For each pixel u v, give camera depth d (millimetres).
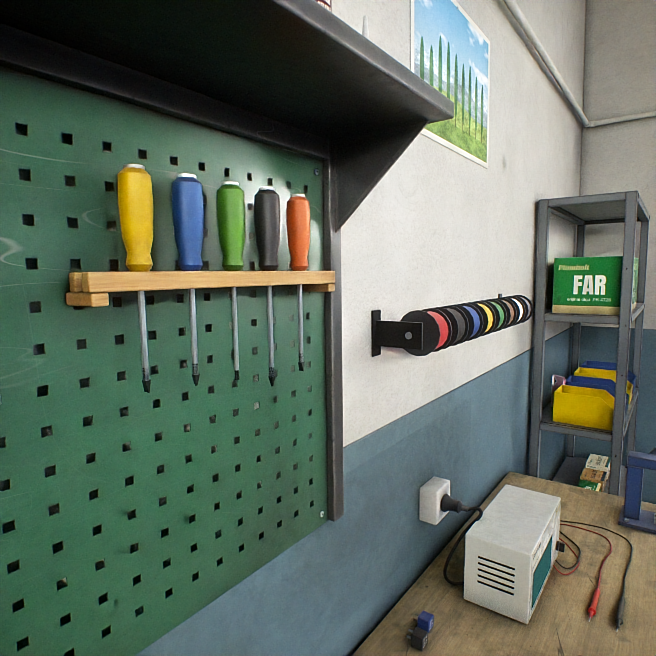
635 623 958
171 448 531
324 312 747
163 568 555
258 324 631
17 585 409
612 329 2597
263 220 572
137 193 431
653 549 1215
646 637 919
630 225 1650
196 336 508
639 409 2556
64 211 423
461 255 1249
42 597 426
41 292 412
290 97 539
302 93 528
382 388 950
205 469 572
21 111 390
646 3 2346
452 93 1139
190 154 528
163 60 439
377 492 960
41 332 414
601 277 1760
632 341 2545
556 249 2206
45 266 413
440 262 1143
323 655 838
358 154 697
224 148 566
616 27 2435
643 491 2582
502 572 975
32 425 412
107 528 474
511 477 1672
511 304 1283
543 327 1863
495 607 993
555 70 1833
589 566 1153
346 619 893
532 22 1681
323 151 701
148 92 469
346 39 419
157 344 509
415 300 1046
